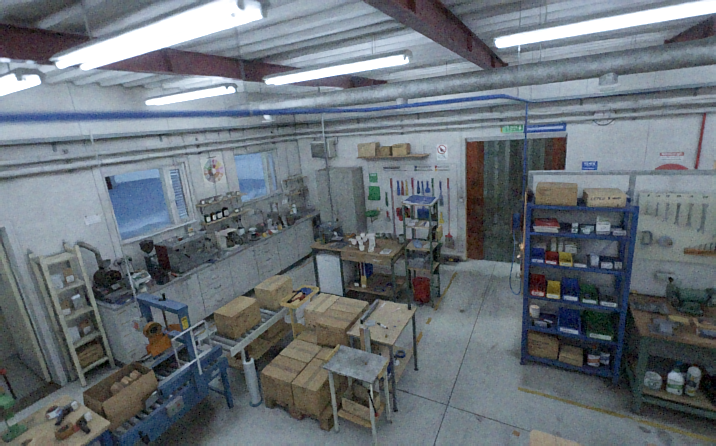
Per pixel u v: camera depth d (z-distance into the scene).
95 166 4.386
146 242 4.766
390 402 3.521
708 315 3.077
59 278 3.939
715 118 4.570
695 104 4.626
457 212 6.560
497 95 1.783
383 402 3.264
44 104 3.915
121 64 2.572
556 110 5.316
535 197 3.414
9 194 3.693
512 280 5.811
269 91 6.682
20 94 3.734
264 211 7.079
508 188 10.856
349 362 3.102
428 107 6.306
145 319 3.275
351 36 2.962
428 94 3.985
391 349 3.222
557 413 3.233
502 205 10.416
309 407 3.279
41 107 3.893
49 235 4.008
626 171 3.314
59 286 3.946
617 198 3.091
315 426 3.315
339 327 3.661
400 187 6.972
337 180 7.114
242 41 2.820
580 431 3.036
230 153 6.251
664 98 4.757
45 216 3.968
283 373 3.454
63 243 4.114
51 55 2.209
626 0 2.679
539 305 4.031
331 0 2.074
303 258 7.425
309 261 7.371
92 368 4.454
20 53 2.080
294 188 7.894
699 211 3.100
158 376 3.283
